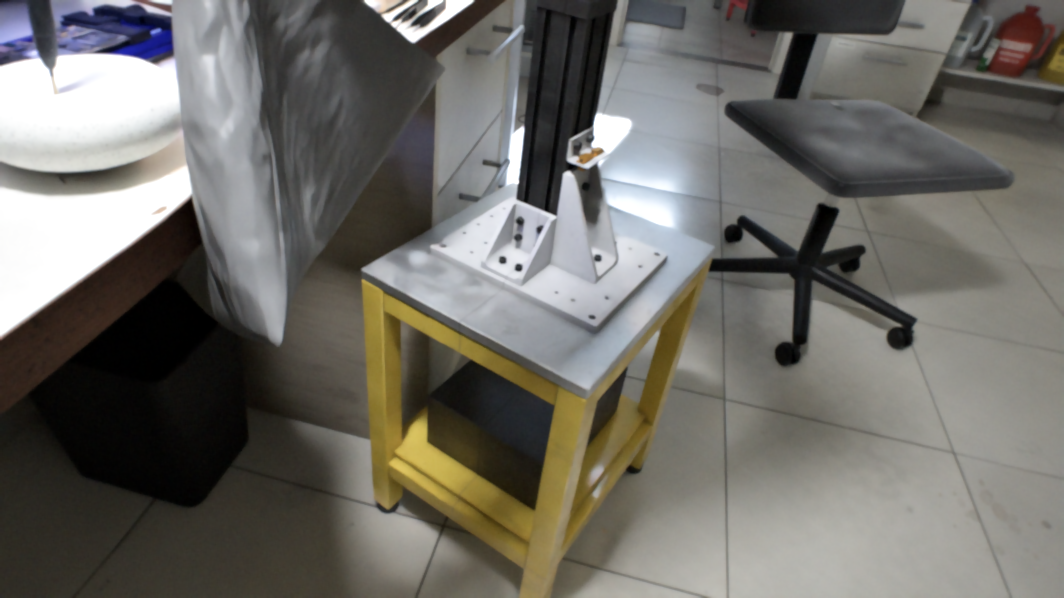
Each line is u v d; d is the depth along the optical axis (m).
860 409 1.377
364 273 0.799
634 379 1.385
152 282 0.326
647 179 2.164
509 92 1.838
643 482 1.170
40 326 0.266
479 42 0.924
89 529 0.994
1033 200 2.346
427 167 0.846
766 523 1.125
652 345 1.480
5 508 1.009
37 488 1.041
